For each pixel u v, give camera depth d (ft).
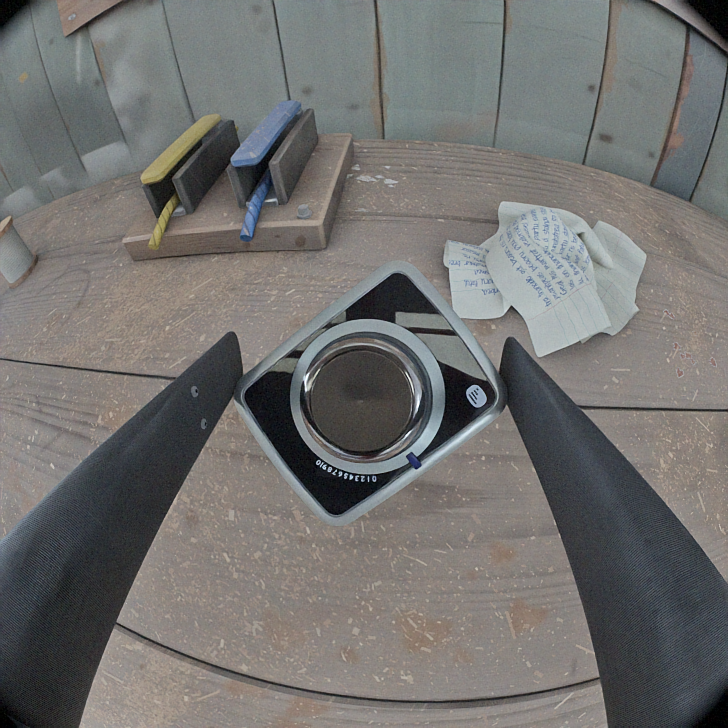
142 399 0.752
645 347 0.725
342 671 0.456
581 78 0.956
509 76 1.062
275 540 0.586
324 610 0.517
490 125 1.290
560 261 0.689
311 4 0.883
